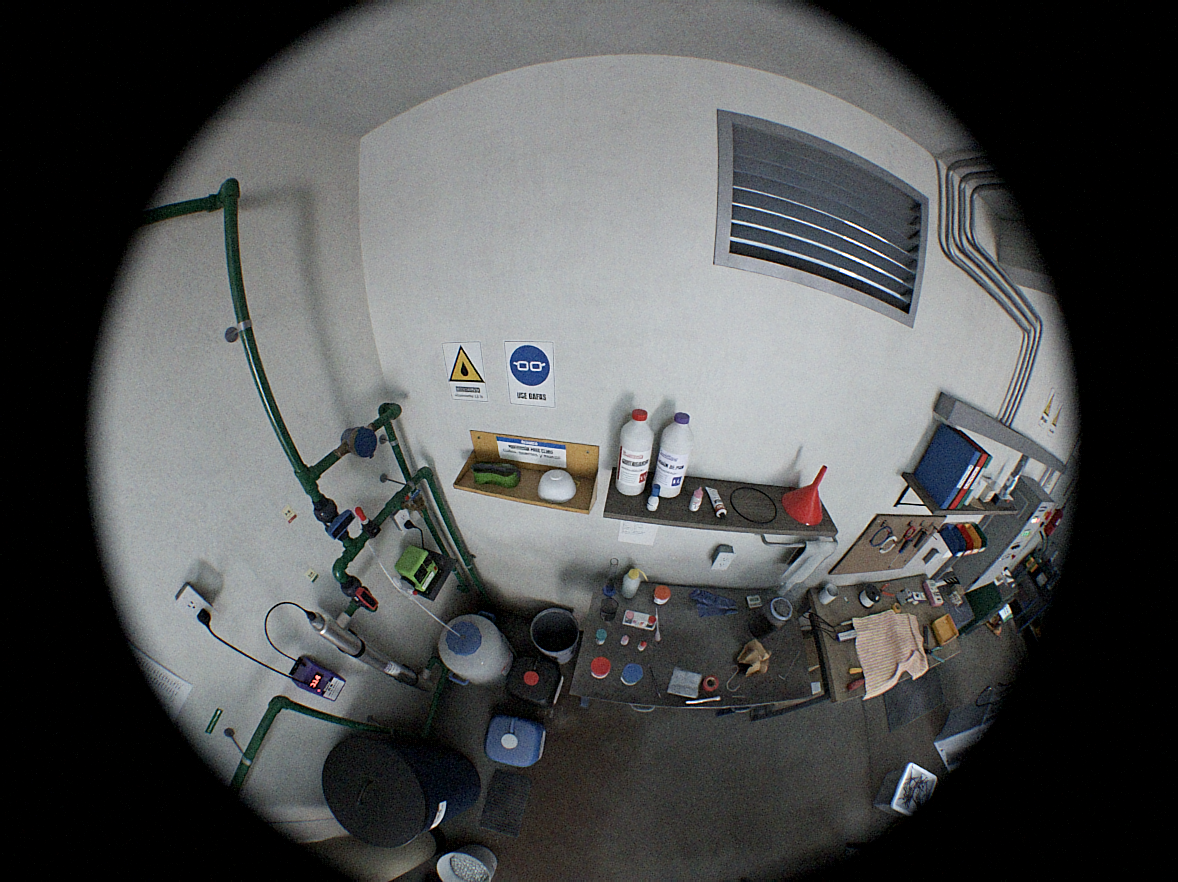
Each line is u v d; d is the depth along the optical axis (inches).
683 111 12.42
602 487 36.42
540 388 30.45
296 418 21.34
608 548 43.29
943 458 17.53
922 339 15.70
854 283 17.05
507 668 49.17
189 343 7.43
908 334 16.32
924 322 14.69
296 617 18.94
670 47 7.46
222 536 11.73
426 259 24.40
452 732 39.08
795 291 19.17
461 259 24.02
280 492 19.50
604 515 27.84
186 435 8.40
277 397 18.52
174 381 6.60
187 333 6.96
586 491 33.64
